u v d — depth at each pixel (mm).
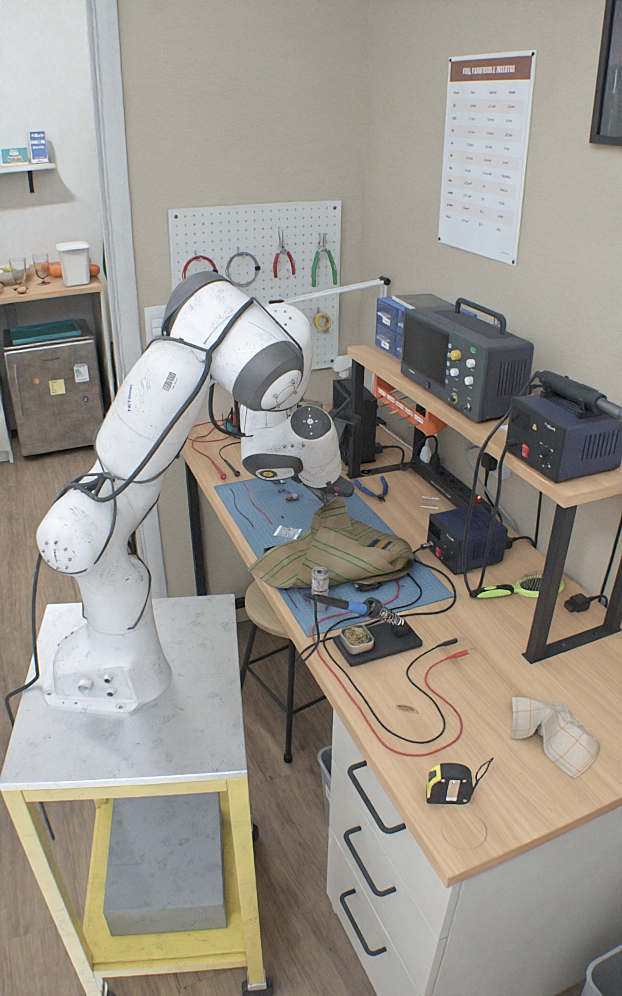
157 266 1937
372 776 1166
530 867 1020
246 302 905
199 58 1717
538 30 1265
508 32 1342
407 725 1148
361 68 1886
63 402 3693
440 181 1690
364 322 2231
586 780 1039
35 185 3591
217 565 2484
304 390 1104
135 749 1078
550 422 1109
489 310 1364
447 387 1404
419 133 1726
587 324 1336
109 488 1015
